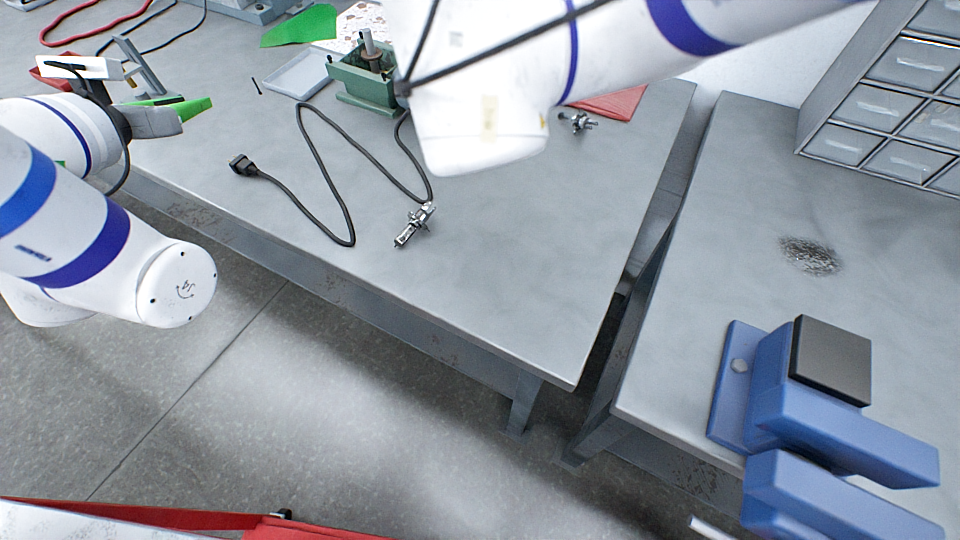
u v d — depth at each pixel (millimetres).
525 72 275
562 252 635
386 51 831
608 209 682
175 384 1442
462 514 1205
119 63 514
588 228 661
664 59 273
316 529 1020
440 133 282
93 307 436
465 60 190
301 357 1489
